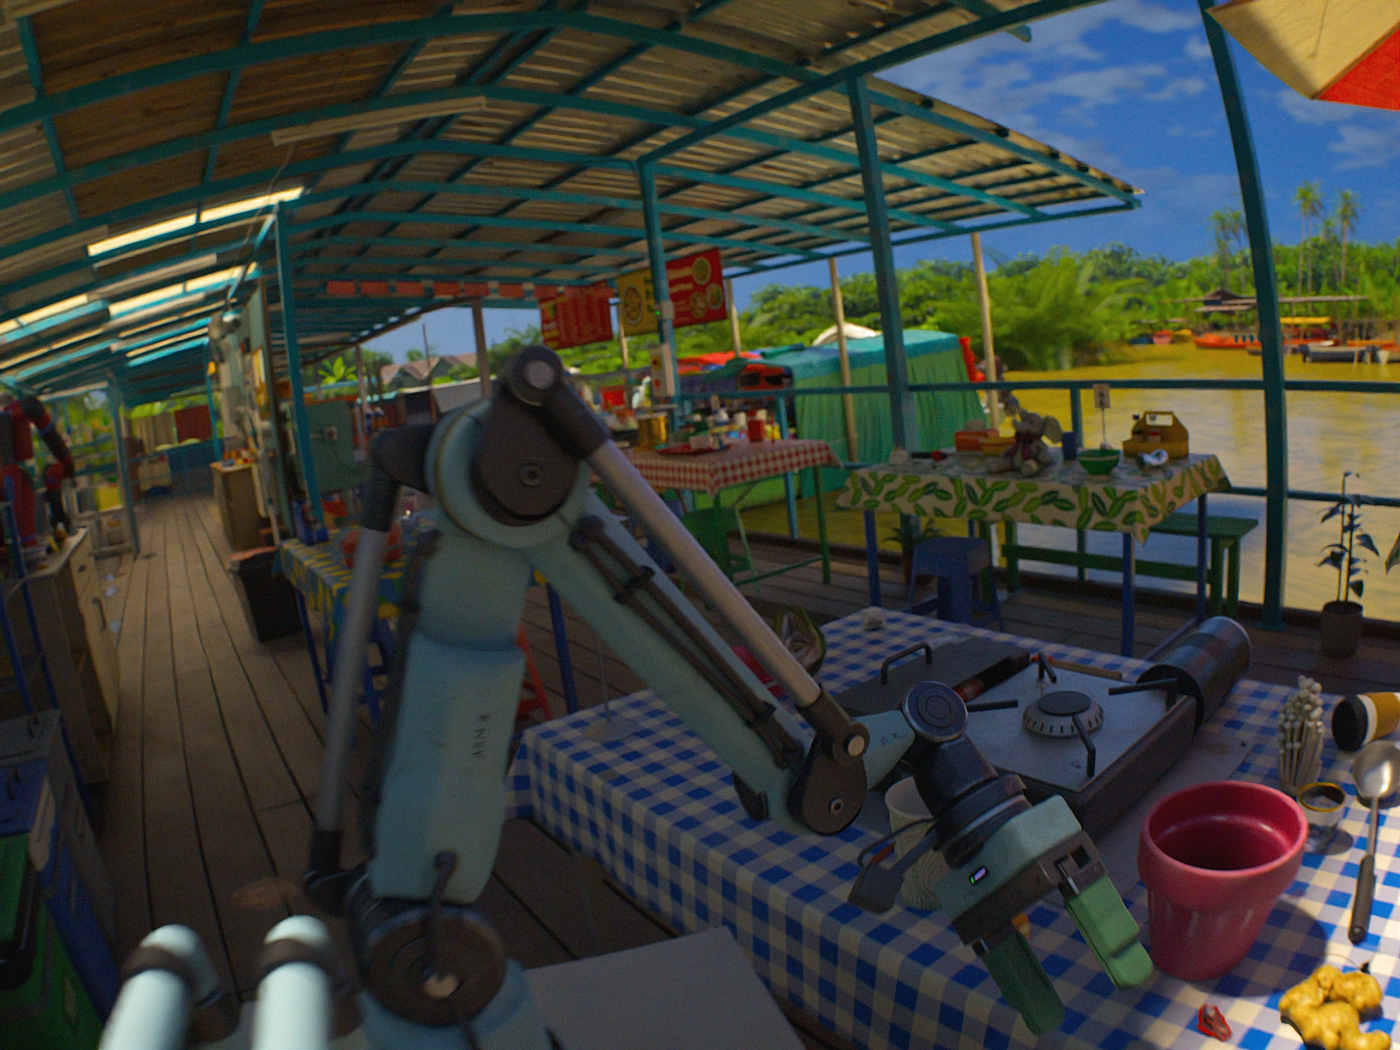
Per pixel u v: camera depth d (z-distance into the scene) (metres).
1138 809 0.770
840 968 0.700
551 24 3.561
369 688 2.403
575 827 1.132
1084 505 2.452
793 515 5.441
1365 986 0.383
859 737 0.446
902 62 3.887
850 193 7.497
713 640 0.450
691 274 9.244
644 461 4.512
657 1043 0.559
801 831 0.479
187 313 10.188
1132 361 30.087
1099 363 31.455
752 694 0.446
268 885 2.055
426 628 0.406
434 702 0.382
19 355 7.790
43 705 2.444
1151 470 2.551
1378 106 2.022
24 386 9.259
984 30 3.412
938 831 0.484
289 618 4.701
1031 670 1.000
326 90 3.886
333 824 0.431
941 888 0.496
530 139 5.751
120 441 8.333
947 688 0.540
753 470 4.163
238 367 8.201
